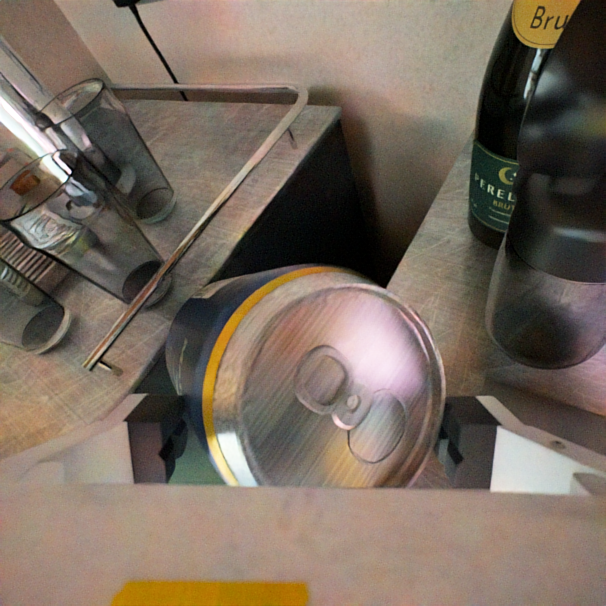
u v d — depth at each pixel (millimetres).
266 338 75
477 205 300
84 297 439
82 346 395
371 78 494
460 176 376
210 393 81
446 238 341
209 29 573
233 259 408
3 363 423
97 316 413
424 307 312
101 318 409
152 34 649
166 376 380
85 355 386
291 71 554
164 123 625
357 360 87
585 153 122
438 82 451
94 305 425
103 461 84
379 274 908
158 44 661
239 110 563
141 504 50
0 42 404
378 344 89
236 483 83
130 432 89
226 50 588
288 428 80
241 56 582
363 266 699
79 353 390
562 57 110
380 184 650
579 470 70
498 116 231
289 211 460
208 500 51
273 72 574
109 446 85
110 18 675
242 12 518
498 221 290
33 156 471
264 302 84
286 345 80
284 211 452
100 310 417
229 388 78
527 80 206
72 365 384
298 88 459
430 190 599
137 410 93
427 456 91
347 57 488
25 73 425
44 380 386
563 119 117
